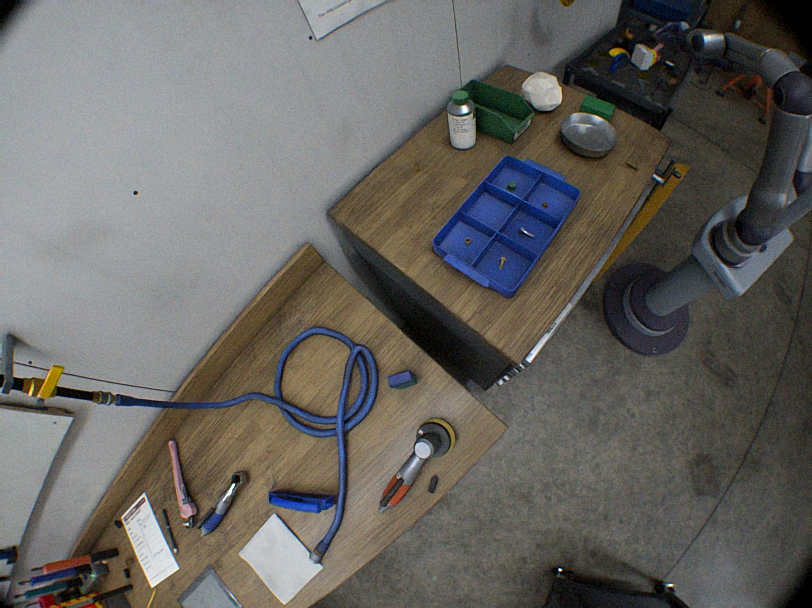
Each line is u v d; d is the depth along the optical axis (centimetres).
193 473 71.0
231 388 76.5
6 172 19.8
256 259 66.4
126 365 53.8
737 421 104.4
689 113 167.3
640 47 81.9
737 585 72.7
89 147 27.8
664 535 99.2
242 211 55.7
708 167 150.3
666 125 168.9
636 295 128.9
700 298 130.1
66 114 22.7
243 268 65.2
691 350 124.1
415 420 63.1
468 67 70.9
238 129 44.0
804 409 88.9
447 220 62.7
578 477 122.2
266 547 59.7
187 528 65.9
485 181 59.4
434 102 72.5
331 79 49.3
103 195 33.4
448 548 125.3
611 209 54.7
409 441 62.0
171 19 24.8
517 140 65.8
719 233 61.3
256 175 52.8
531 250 55.7
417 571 124.2
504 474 131.6
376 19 45.1
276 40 37.2
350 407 67.4
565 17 80.1
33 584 39.1
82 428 50.6
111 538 70.0
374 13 43.8
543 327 51.1
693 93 172.4
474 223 58.4
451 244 60.2
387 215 66.7
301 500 60.1
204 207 48.9
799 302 106.2
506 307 53.9
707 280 84.1
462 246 59.5
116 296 44.4
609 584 98.8
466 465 57.7
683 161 156.8
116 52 22.7
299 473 64.9
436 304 64.0
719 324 122.6
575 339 143.5
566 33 88.2
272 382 74.1
